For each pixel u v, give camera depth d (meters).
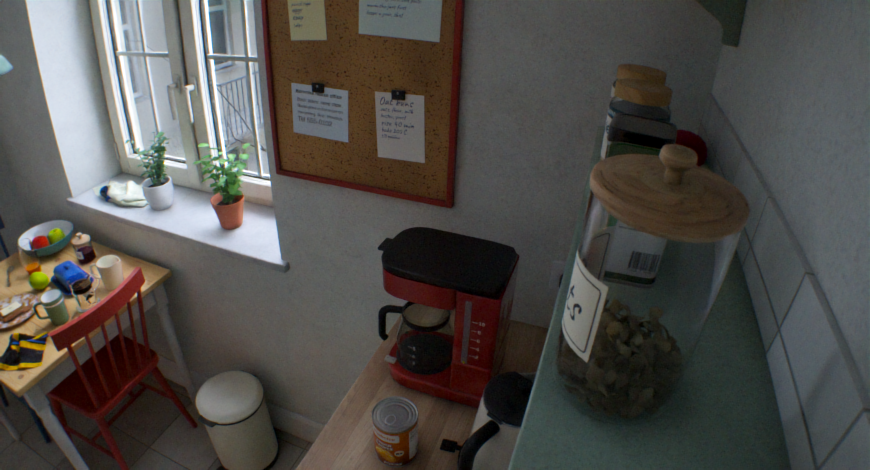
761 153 0.547
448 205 1.183
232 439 1.619
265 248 1.540
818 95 0.395
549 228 1.147
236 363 1.867
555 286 1.204
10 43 1.509
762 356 0.397
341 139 1.203
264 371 1.821
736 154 0.629
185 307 1.814
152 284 1.594
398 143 1.157
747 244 0.520
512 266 0.955
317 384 1.737
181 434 1.881
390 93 1.104
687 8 0.837
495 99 1.048
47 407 1.250
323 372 1.689
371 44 1.064
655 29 0.875
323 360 1.656
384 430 0.848
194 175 1.811
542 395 0.361
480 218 1.196
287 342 1.679
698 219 0.256
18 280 1.532
